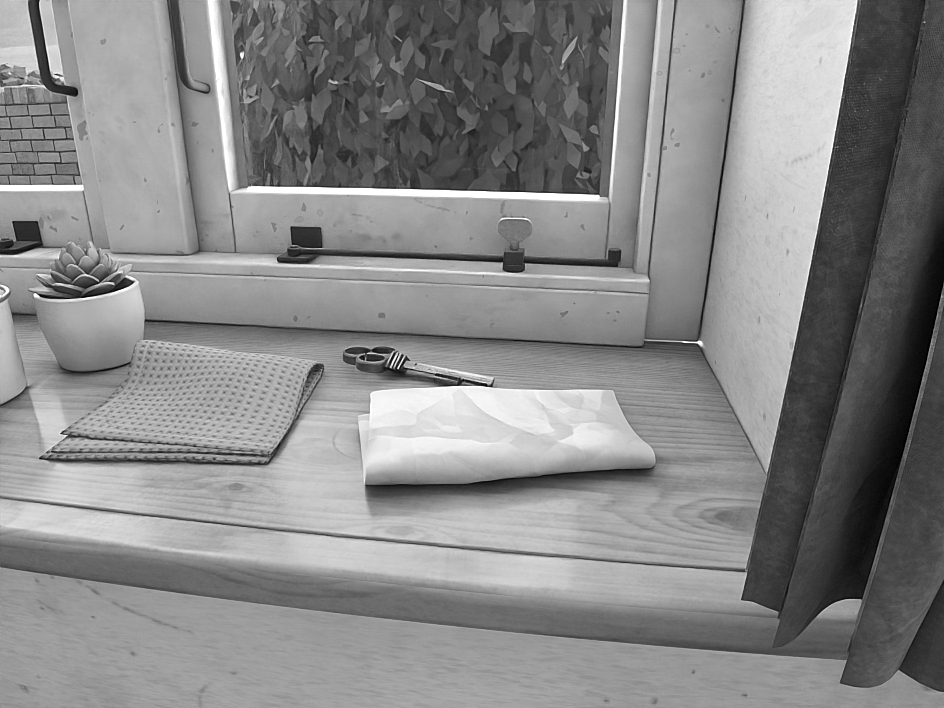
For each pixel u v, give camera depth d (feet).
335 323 2.042
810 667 1.103
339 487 1.238
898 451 0.758
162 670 1.326
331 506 1.180
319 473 1.283
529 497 1.214
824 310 0.640
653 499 1.210
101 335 1.683
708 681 1.143
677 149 1.785
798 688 1.124
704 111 1.739
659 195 1.839
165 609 1.253
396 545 1.081
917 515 0.618
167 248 2.097
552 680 1.188
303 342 1.958
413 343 1.960
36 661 1.379
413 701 1.258
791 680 1.119
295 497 1.204
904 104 0.548
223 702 1.338
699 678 1.143
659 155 1.801
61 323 1.639
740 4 1.629
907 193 0.544
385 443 1.274
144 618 1.271
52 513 1.139
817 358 0.657
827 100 1.090
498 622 0.996
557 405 1.486
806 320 0.650
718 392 1.655
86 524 1.112
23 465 1.285
